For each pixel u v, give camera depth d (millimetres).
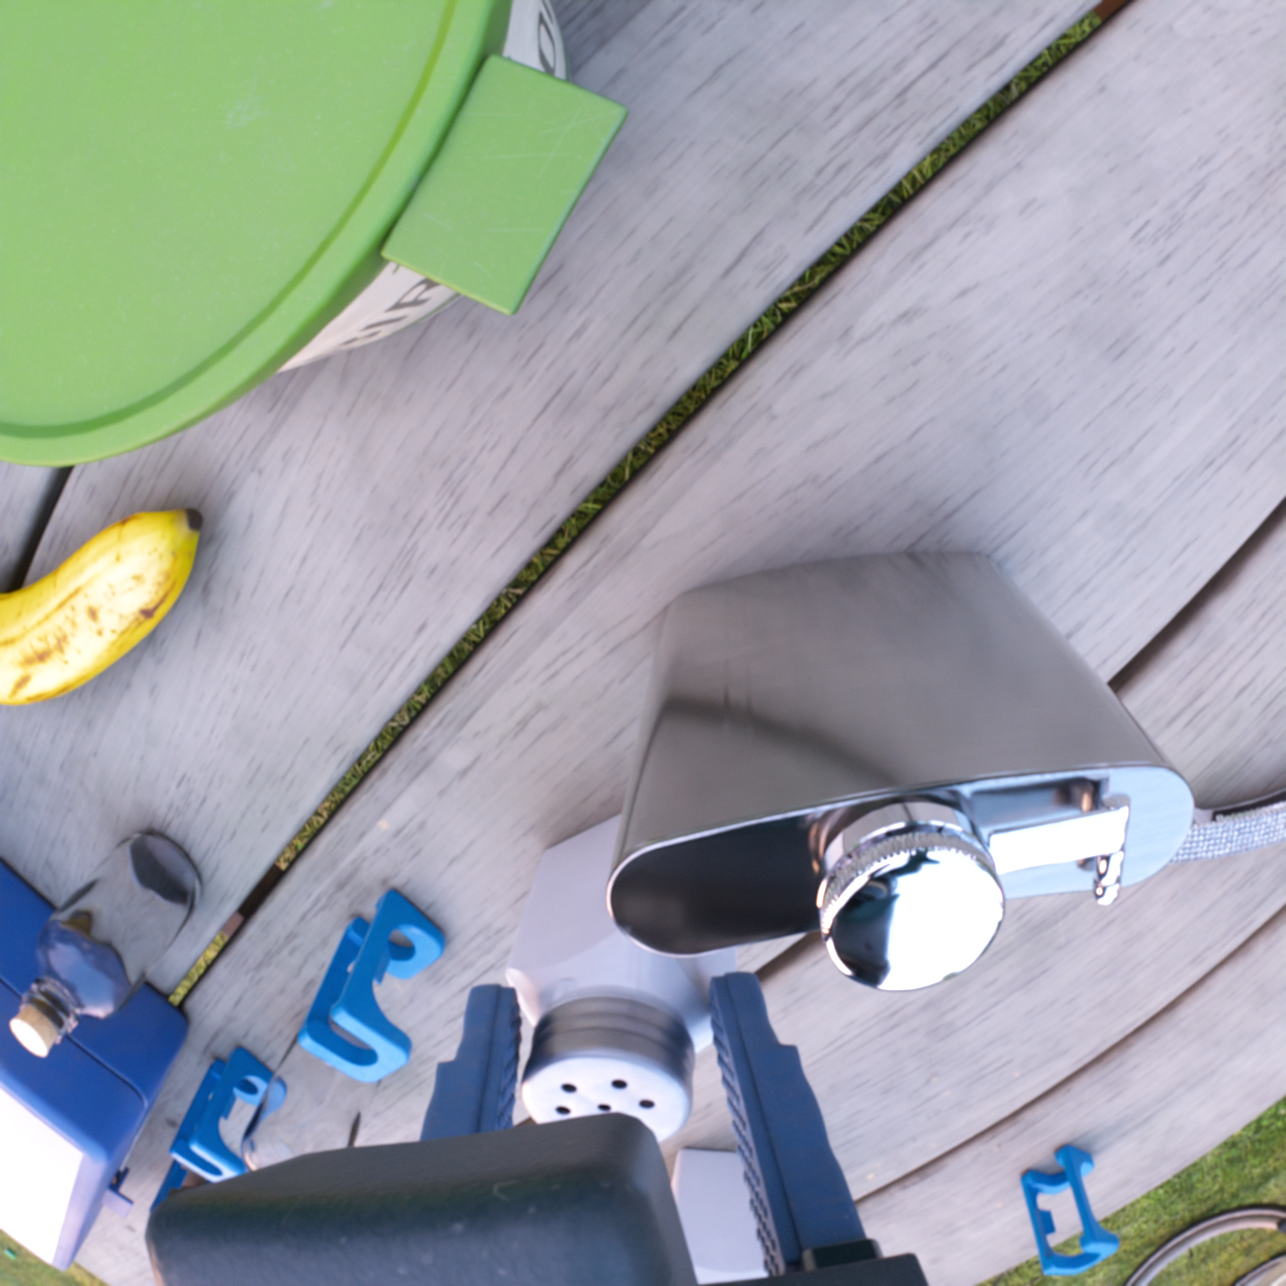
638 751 165
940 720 139
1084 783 119
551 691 252
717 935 134
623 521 232
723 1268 267
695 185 198
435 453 229
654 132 193
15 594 231
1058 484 217
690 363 215
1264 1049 292
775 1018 292
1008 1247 353
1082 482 216
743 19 179
